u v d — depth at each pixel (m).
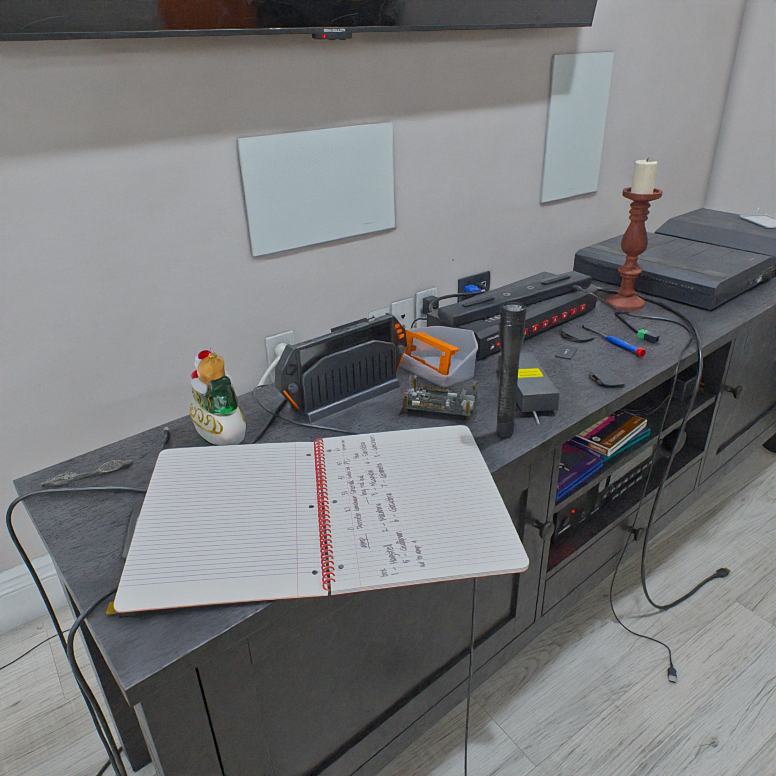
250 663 0.672
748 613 1.339
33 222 1.107
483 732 1.127
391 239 1.558
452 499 0.763
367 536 0.713
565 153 1.778
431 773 1.067
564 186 1.826
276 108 1.275
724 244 1.512
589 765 1.071
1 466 1.232
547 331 1.209
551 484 0.970
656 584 1.417
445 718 1.152
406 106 1.442
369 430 0.920
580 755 1.086
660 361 1.086
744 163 2.140
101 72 1.081
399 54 1.384
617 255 1.423
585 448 1.137
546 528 0.954
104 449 0.896
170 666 0.584
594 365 1.080
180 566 0.673
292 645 0.717
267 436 0.914
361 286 1.560
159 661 0.585
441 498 0.766
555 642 1.289
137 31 1.007
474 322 1.130
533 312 1.171
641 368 1.066
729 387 1.325
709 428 1.343
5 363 1.167
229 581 0.657
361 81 1.357
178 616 0.630
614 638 1.294
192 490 0.784
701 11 1.891
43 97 1.048
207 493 0.780
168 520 0.734
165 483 0.794
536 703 1.173
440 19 1.302
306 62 1.274
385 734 0.911
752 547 1.509
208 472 0.818
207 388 0.863
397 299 1.641
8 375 1.178
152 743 0.627
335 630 0.759
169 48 1.126
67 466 0.862
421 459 0.836
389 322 0.993
